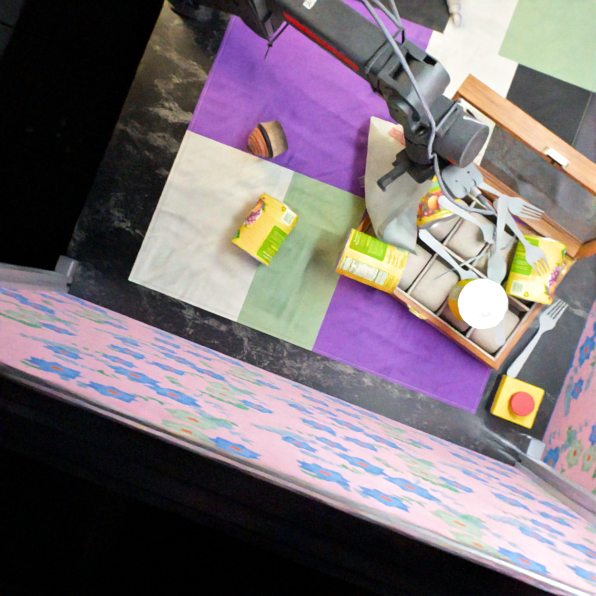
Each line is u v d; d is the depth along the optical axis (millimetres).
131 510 1111
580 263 1243
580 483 1034
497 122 973
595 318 1205
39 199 1956
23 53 1969
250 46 1253
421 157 986
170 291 1240
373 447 837
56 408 380
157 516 1560
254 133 1194
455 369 1236
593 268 1242
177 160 1247
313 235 1243
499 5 1256
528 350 1218
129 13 1972
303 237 1243
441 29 1254
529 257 1121
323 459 649
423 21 1255
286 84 1251
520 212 1178
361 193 1245
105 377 637
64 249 1952
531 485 1065
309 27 870
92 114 1964
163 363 857
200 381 828
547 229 1178
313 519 385
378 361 1236
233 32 1254
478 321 1085
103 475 379
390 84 839
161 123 1250
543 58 1253
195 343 1235
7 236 1953
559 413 1203
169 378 765
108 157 1248
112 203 1245
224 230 1243
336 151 1248
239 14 965
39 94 1965
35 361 591
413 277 1193
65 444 379
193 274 1241
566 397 1199
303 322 1238
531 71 1252
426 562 379
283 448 629
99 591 1059
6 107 1964
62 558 1034
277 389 1035
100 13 1972
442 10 1256
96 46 1970
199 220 1244
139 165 1248
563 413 1187
